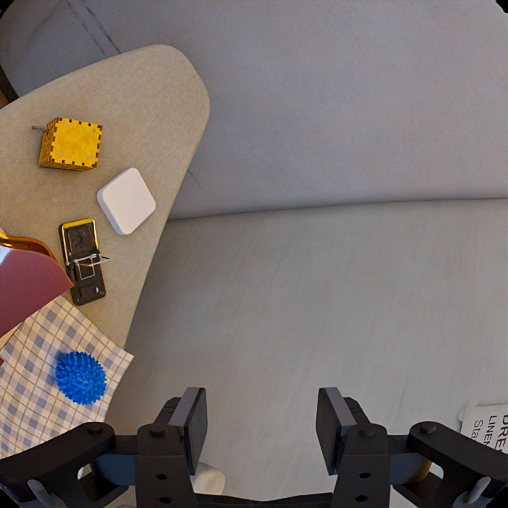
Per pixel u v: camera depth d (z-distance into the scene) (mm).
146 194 439
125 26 579
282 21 494
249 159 802
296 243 789
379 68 502
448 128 529
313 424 490
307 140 698
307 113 644
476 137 509
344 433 92
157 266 989
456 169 590
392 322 548
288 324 651
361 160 684
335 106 606
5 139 276
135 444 84
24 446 259
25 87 822
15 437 252
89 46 644
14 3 452
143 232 456
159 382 691
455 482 52
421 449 71
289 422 511
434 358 464
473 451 57
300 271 728
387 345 525
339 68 535
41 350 317
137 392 697
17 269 192
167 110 486
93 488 69
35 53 685
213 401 603
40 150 320
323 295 659
